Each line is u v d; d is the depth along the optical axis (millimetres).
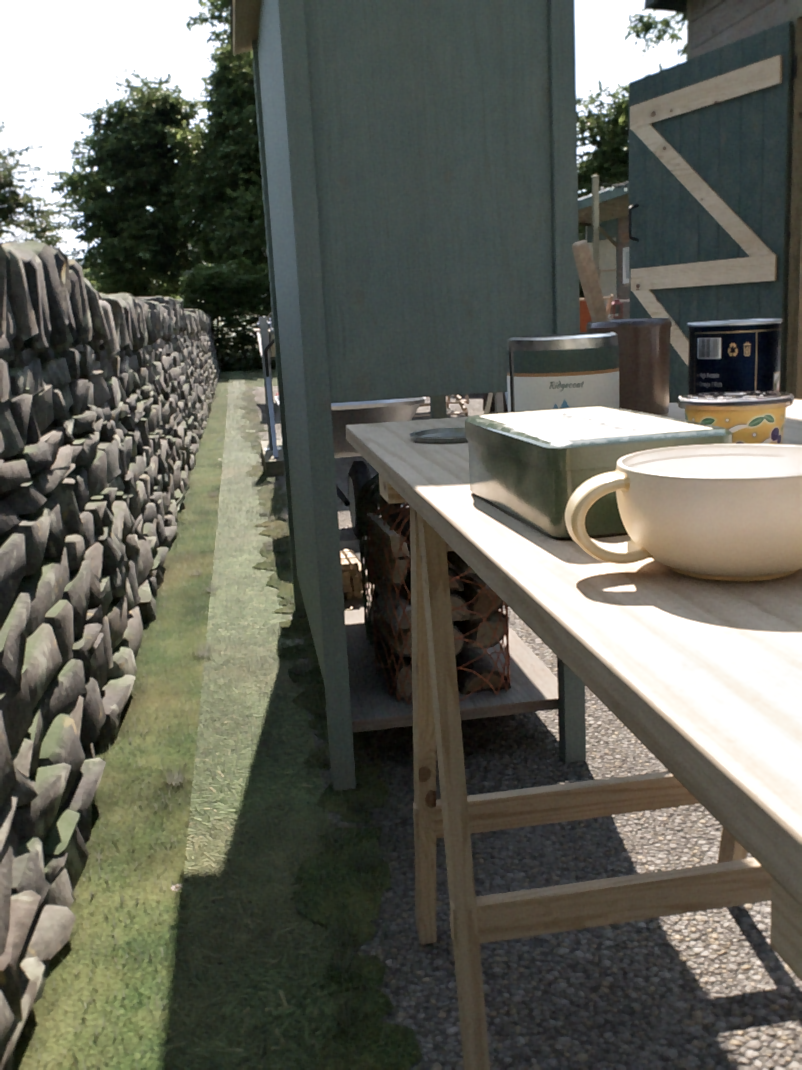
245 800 1979
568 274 1860
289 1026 1338
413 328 1848
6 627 1661
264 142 2929
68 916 1538
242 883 1686
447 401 9859
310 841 1802
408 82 1762
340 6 1720
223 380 16840
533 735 2205
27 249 2455
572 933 1501
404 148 1783
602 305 1215
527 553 595
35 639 1855
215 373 16160
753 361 922
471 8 1755
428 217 1813
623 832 1780
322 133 1756
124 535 3115
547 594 507
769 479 472
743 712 350
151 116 23411
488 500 749
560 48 1778
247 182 22111
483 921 1170
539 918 1182
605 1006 1341
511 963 1440
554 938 1492
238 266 20624
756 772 306
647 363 1201
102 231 23793
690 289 4461
